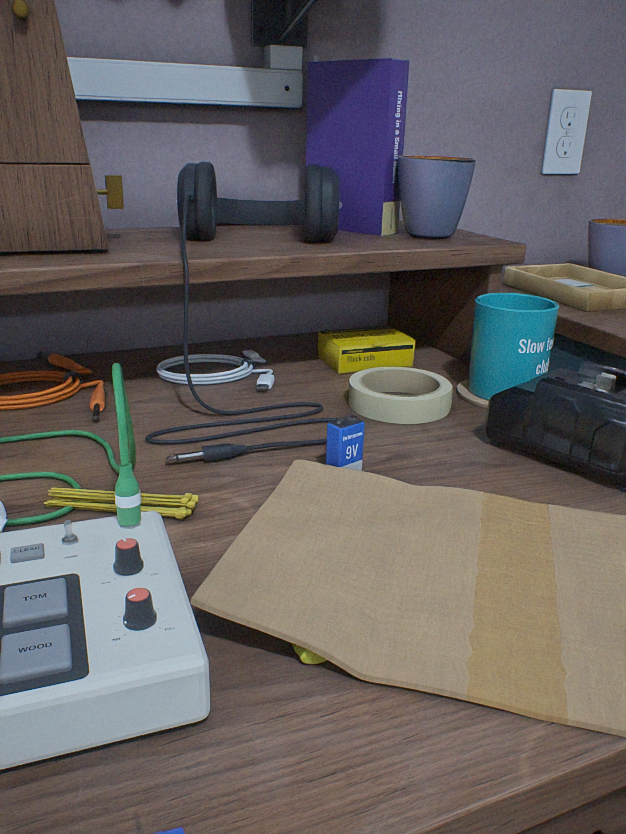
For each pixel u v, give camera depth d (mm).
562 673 364
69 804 292
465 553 460
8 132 605
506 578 438
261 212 875
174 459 579
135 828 283
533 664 370
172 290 896
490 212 1046
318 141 843
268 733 329
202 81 800
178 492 542
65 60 599
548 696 349
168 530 491
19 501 523
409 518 505
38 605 341
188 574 444
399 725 335
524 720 340
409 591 423
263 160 885
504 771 312
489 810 300
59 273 603
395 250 727
